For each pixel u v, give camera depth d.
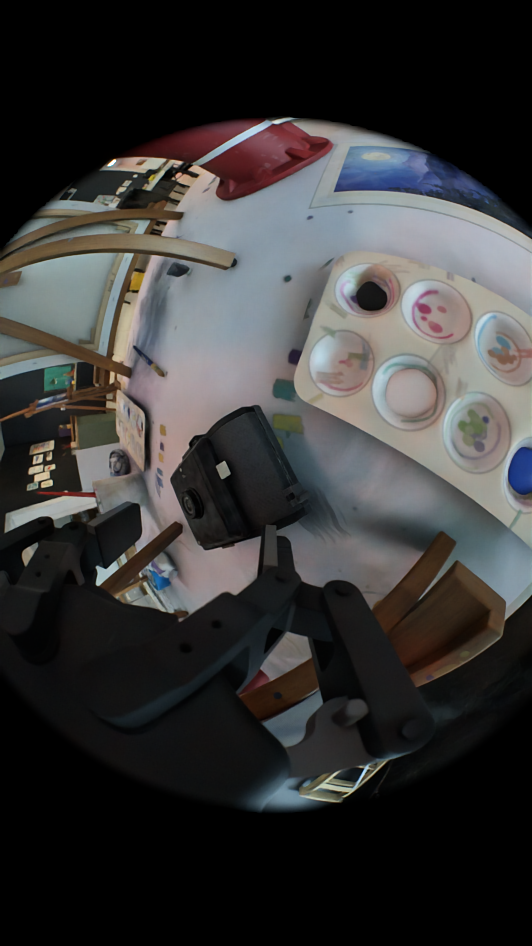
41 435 2.637
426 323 0.087
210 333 0.198
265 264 0.141
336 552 0.160
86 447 2.310
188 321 0.219
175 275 0.195
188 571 0.359
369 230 0.082
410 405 0.102
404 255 0.078
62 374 2.523
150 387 0.309
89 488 1.636
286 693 0.053
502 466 0.071
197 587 0.355
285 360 0.154
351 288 0.105
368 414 0.114
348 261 0.092
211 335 0.198
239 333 0.175
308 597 0.060
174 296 0.233
